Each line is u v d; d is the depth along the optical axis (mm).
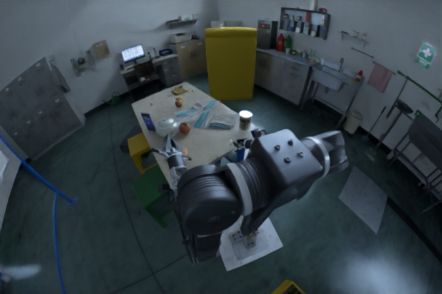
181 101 1236
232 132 1001
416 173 1109
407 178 1256
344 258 887
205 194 204
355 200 1260
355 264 811
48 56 1365
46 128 1900
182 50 3085
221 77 2401
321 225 1158
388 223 958
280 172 211
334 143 266
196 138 978
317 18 1607
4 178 422
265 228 814
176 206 408
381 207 1115
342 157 266
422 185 1024
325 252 975
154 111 1253
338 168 264
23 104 1287
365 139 1890
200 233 227
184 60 3286
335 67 1865
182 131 969
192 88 1521
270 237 773
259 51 2443
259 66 2677
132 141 1441
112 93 2895
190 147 925
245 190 220
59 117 2040
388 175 1377
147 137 1015
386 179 1344
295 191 237
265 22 2196
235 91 2600
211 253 311
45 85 1517
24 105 1313
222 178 253
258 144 254
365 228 1019
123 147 1817
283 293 721
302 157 225
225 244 766
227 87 2542
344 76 1753
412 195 1053
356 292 620
